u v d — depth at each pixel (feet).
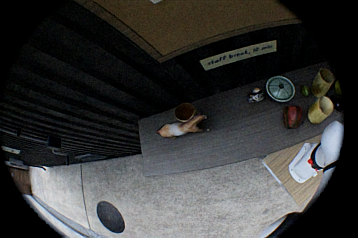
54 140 2.822
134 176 6.066
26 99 1.391
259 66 1.607
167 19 0.834
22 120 1.925
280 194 3.294
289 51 1.253
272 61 1.421
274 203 3.271
